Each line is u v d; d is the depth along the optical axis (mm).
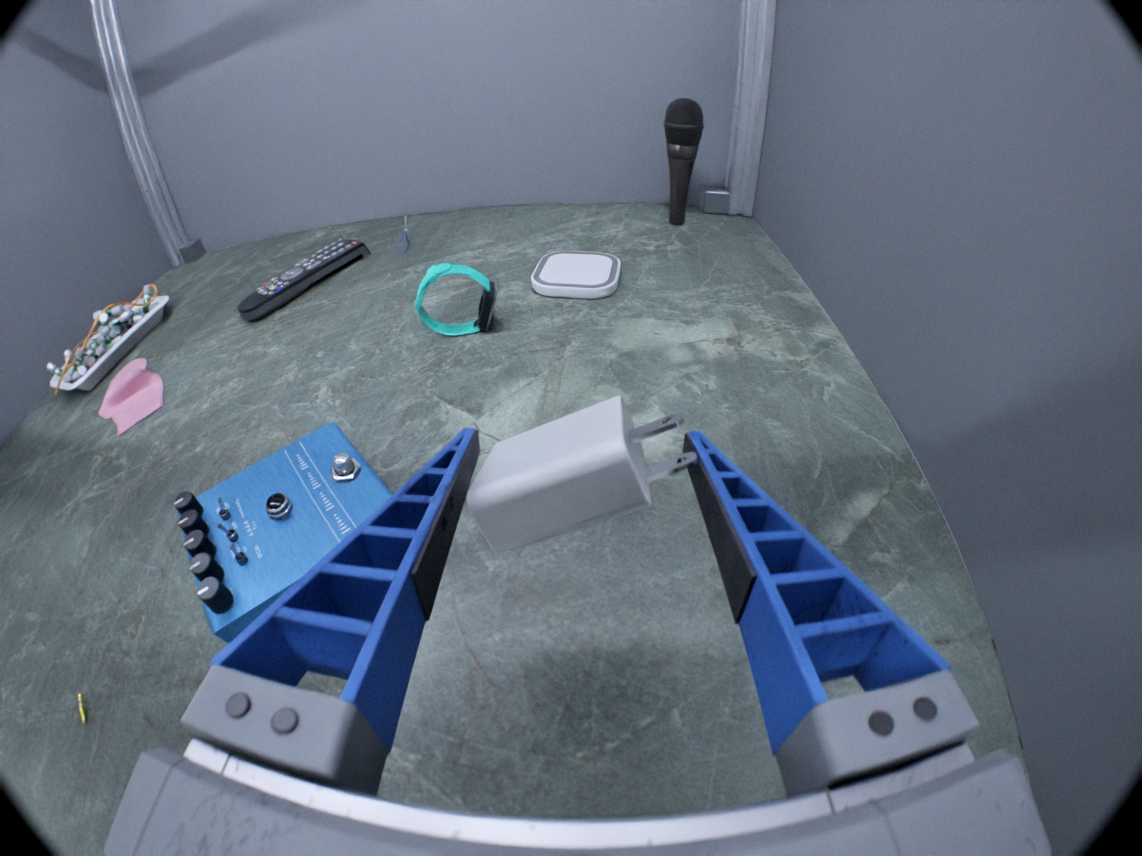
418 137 597
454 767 168
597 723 184
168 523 263
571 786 162
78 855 75
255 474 238
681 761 167
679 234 573
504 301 456
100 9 295
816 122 388
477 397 351
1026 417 174
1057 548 142
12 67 199
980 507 209
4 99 212
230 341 444
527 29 484
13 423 350
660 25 471
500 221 629
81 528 251
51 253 395
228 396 370
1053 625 134
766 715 66
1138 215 82
